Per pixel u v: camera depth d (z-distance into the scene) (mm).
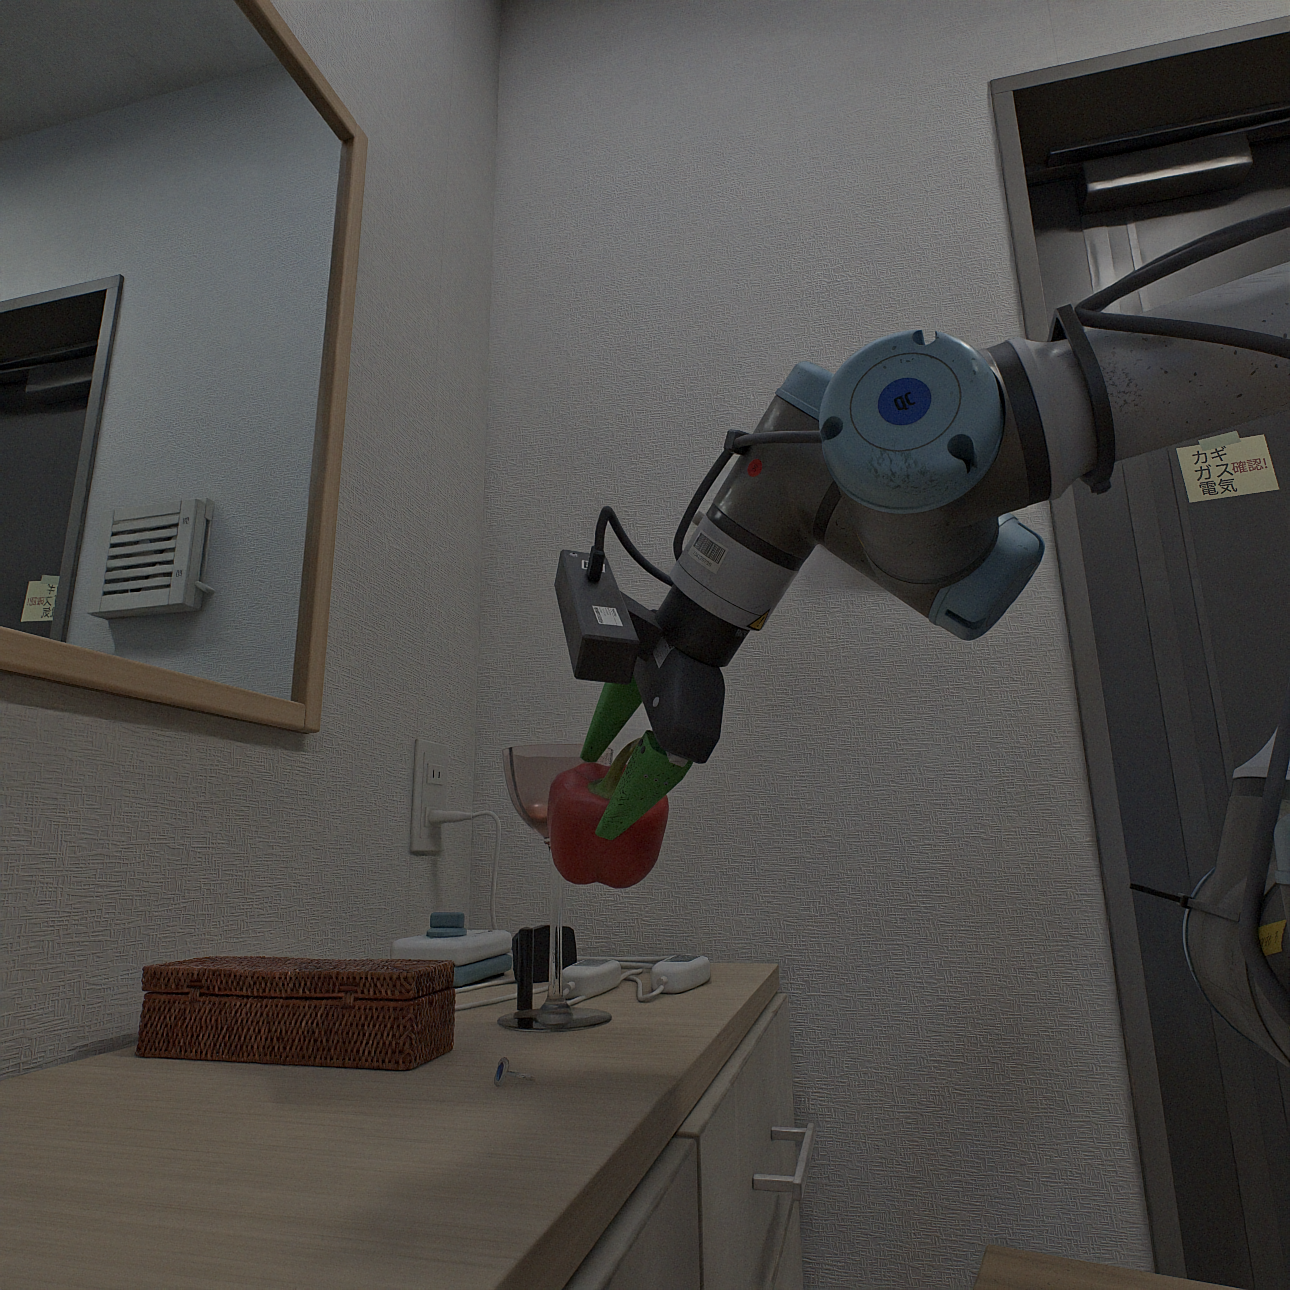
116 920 540
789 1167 767
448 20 1137
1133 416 291
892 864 897
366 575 847
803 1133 666
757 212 1127
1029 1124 811
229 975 496
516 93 1286
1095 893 843
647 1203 346
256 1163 320
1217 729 985
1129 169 1124
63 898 506
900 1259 812
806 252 1095
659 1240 347
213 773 629
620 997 684
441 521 1011
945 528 325
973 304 1020
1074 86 1061
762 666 982
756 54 1189
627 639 423
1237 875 327
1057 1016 826
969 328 1014
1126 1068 802
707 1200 437
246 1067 470
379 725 849
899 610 957
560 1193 288
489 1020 596
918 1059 848
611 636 422
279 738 703
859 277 1067
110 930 535
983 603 387
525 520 1107
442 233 1072
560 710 1033
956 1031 845
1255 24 1004
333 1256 244
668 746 446
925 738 918
